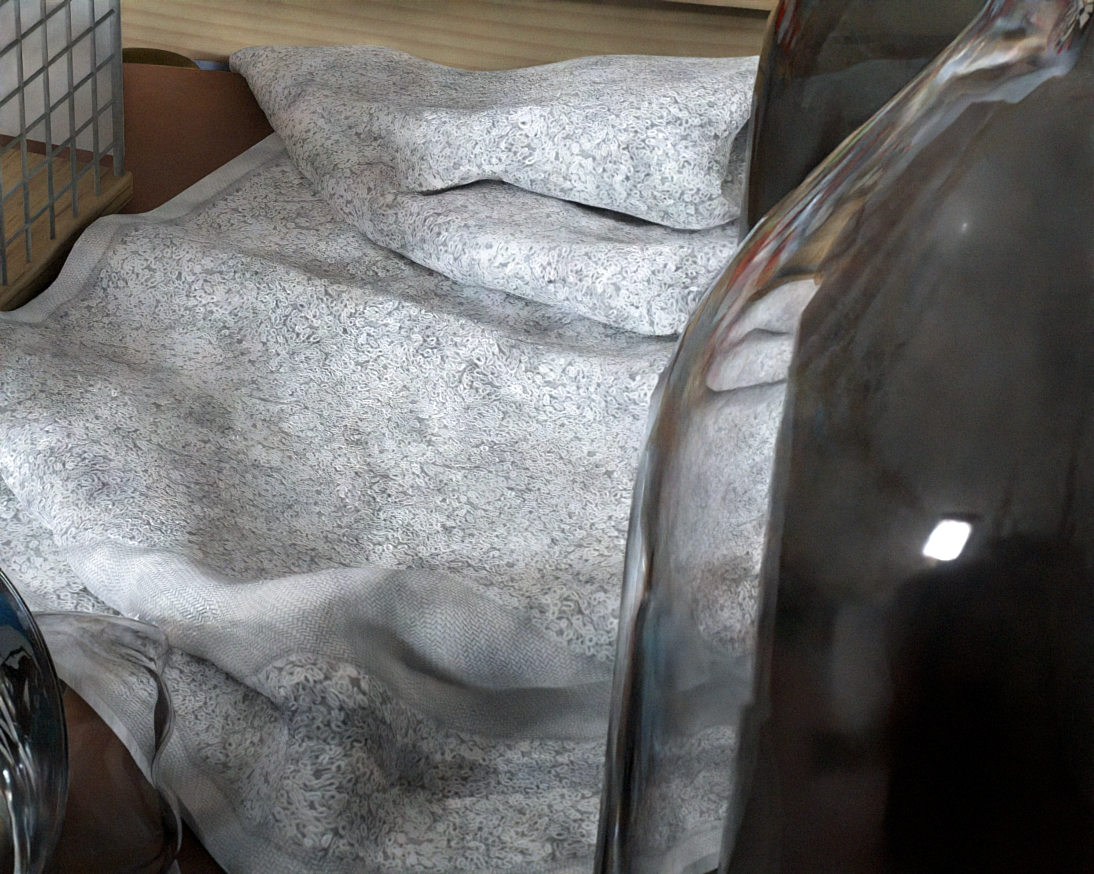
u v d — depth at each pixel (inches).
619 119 24.96
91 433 21.49
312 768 17.45
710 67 27.72
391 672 18.29
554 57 46.09
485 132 25.49
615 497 21.66
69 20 25.25
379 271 25.56
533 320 24.49
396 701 18.10
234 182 27.42
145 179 27.88
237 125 29.12
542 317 24.52
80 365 23.04
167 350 24.13
